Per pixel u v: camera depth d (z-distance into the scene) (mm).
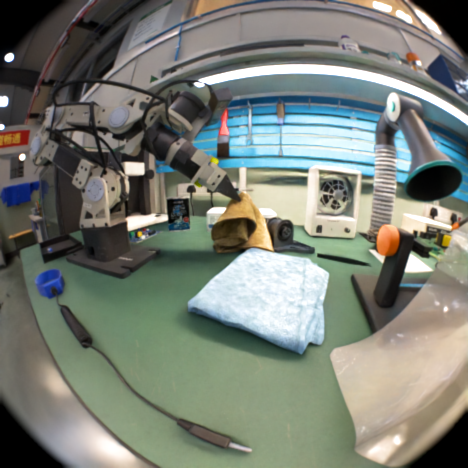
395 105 227
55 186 417
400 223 538
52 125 169
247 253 302
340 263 307
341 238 474
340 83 376
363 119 493
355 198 434
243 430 62
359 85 348
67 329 113
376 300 159
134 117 221
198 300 170
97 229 248
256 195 744
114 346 117
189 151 274
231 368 115
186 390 91
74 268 244
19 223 1545
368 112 437
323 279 236
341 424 52
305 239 463
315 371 105
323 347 129
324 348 128
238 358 126
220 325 166
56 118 168
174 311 182
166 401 79
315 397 81
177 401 81
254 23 469
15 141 1031
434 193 214
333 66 278
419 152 188
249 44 487
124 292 205
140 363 107
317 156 566
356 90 384
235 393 92
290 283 218
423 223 299
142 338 136
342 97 496
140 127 267
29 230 1712
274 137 602
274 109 568
